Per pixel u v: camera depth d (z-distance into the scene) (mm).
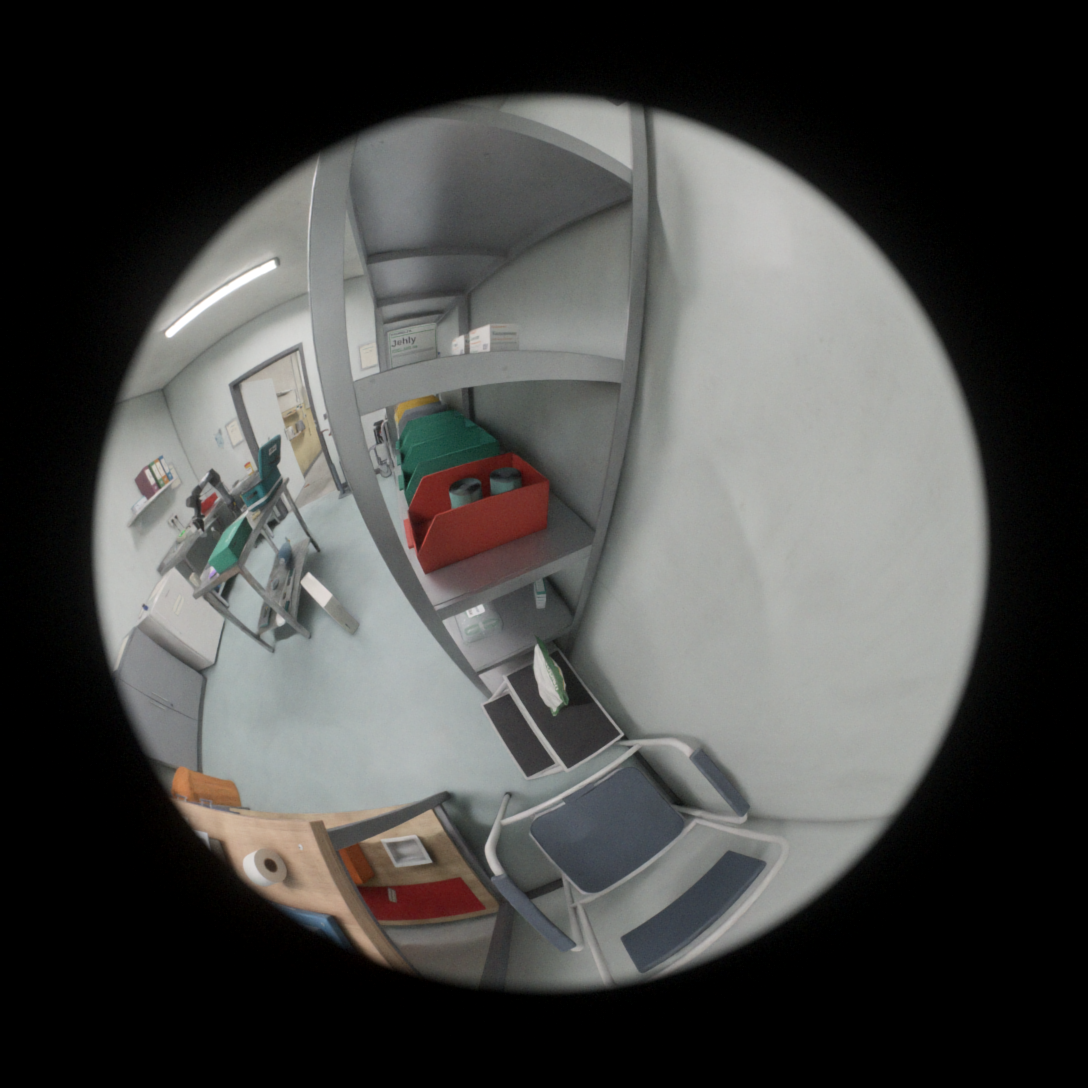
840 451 100
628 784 431
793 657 198
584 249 216
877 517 72
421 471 578
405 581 331
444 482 541
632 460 417
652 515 423
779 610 224
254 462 1376
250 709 505
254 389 1051
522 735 741
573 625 811
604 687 862
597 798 407
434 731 867
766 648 248
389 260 212
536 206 132
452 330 991
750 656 279
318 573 1491
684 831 273
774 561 225
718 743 351
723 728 339
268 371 1327
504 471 538
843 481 107
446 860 290
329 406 143
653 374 293
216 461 894
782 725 196
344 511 2122
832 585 140
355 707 853
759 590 256
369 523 247
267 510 863
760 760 225
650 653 546
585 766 781
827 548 144
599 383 399
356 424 173
